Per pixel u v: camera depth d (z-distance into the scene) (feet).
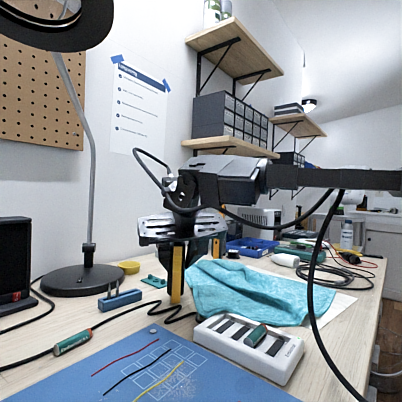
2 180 1.782
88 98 2.235
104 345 1.152
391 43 6.739
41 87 1.878
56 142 1.980
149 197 2.844
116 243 2.539
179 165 3.202
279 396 0.896
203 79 3.490
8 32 0.952
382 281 2.217
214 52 3.343
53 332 1.237
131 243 2.683
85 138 2.233
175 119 3.102
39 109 1.876
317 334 0.910
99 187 2.362
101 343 1.166
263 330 1.169
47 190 2.014
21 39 0.985
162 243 1.349
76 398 0.851
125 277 2.039
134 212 2.692
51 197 2.040
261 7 4.732
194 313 1.461
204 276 2.089
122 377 0.954
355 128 12.024
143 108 2.709
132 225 2.681
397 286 8.851
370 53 7.128
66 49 1.038
